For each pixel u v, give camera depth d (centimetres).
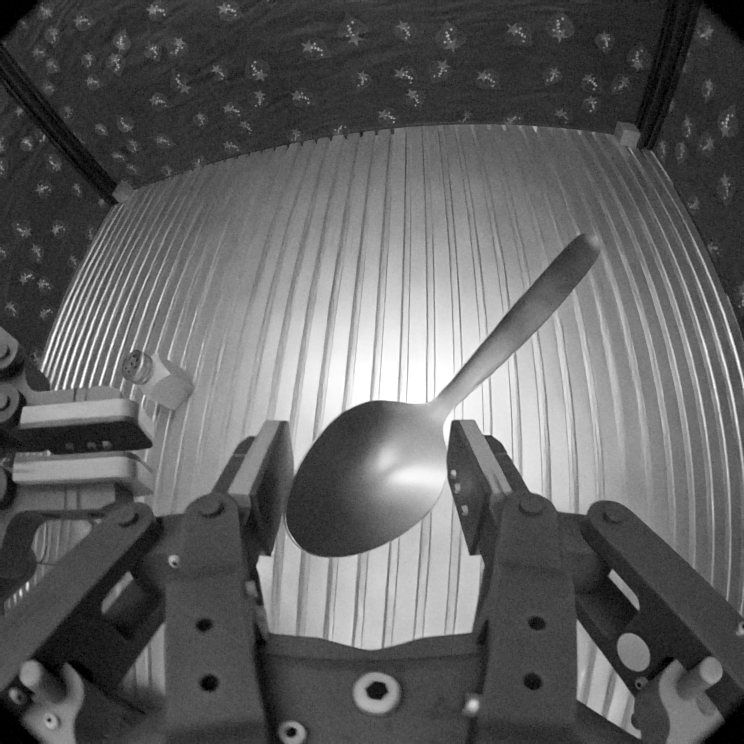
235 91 50.4
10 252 45.7
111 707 24.5
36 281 53.5
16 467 6.0
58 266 58.9
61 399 7.7
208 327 48.1
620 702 21.0
